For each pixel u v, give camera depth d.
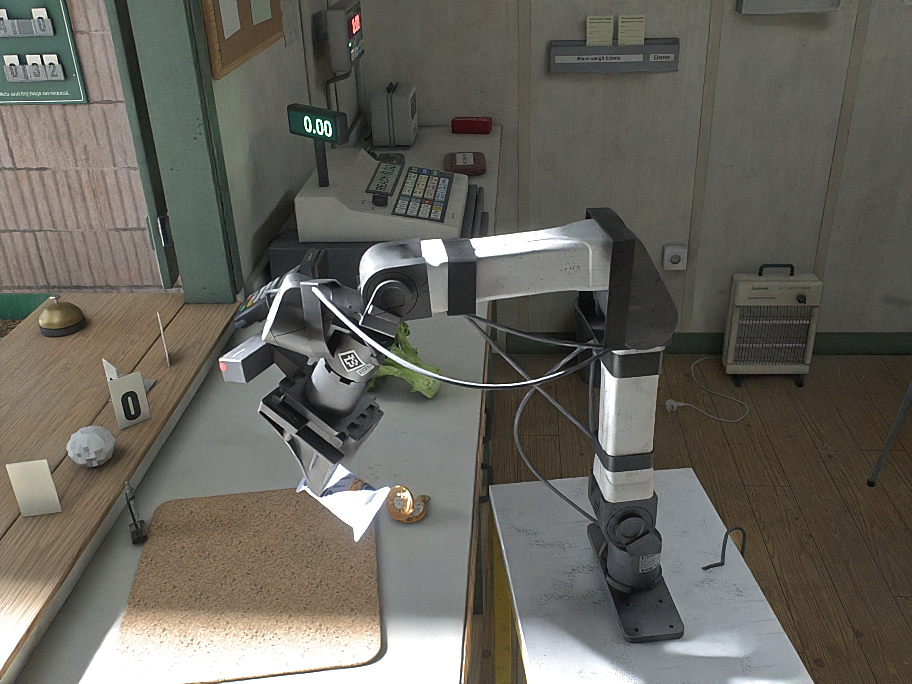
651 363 0.904
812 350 3.212
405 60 3.032
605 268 0.848
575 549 1.137
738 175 3.150
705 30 2.929
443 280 0.831
